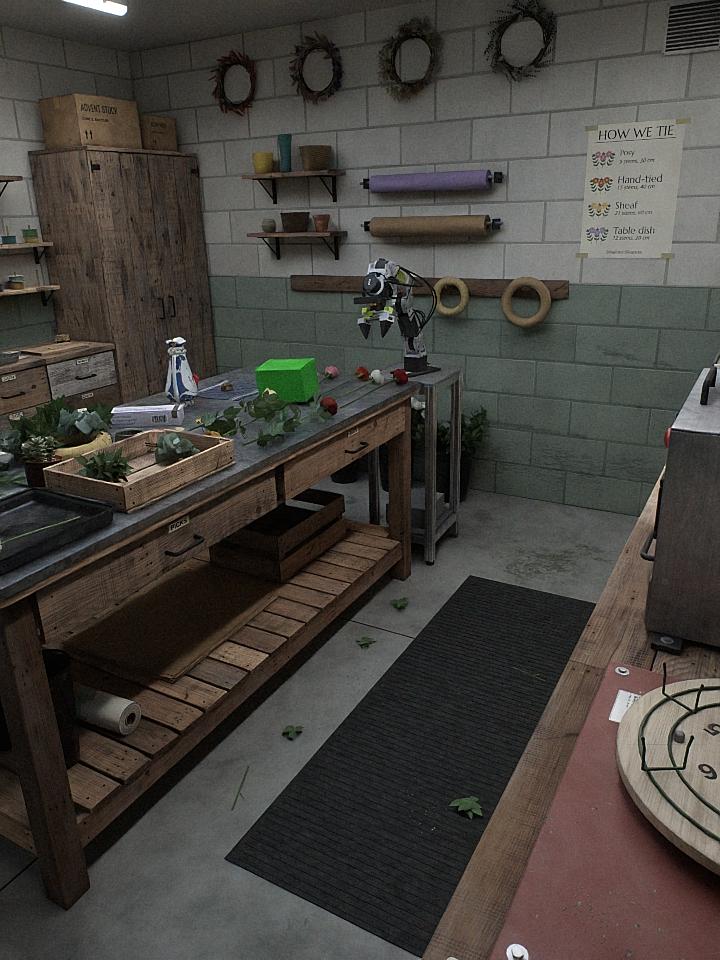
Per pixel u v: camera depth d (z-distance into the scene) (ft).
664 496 3.721
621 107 10.943
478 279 12.759
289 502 13.848
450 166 12.475
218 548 9.697
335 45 12.808
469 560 11.377
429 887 5.916
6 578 4.868
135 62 14.988
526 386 13.023
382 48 12.422
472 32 11.645
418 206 12.977
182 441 6.779
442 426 13.094
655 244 11.271
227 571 9.695
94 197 12.877
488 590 10.438
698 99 10.440
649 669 3.728
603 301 11.928
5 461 7.221
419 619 9.789
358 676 8.634
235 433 7.814
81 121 12.757
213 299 15.911
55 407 7.602
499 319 12.889
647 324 11.708
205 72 14.257
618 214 11.397
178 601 8.823
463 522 12.749
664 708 3.128
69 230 13.407
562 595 10.283
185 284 15.132
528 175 11.894
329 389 9.732
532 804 2.911
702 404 3.983
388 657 8.982
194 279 15.340
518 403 13.198
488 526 12.561
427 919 5.645
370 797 6.830
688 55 10.335
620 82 10.849
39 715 5.288
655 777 2.756
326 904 5.797
